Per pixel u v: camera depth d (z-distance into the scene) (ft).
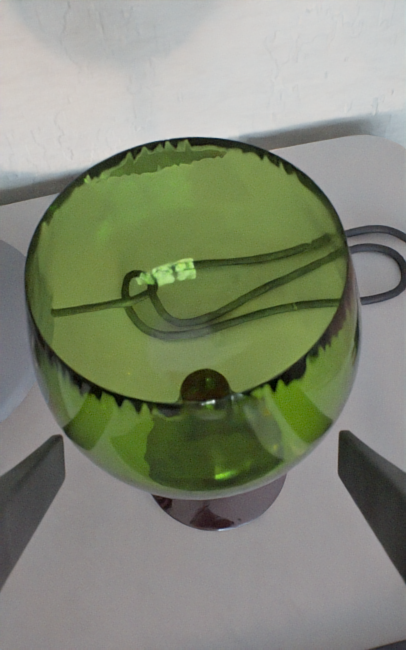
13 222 1.348
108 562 0.972
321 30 1.222
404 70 1.356
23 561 0.981
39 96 1.230
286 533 0.974
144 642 0.906
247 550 0.966
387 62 1.327
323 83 1.349
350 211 1.292
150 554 0.974
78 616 0.932
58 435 0.592
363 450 0.517
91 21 1.107
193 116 1.364
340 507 0.988
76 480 1.045
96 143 1.375
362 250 1.227
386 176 1.334
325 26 1.215
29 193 1.468
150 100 1.300
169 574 0.956
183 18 1.141
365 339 1.138
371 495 0.476
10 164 1.374
